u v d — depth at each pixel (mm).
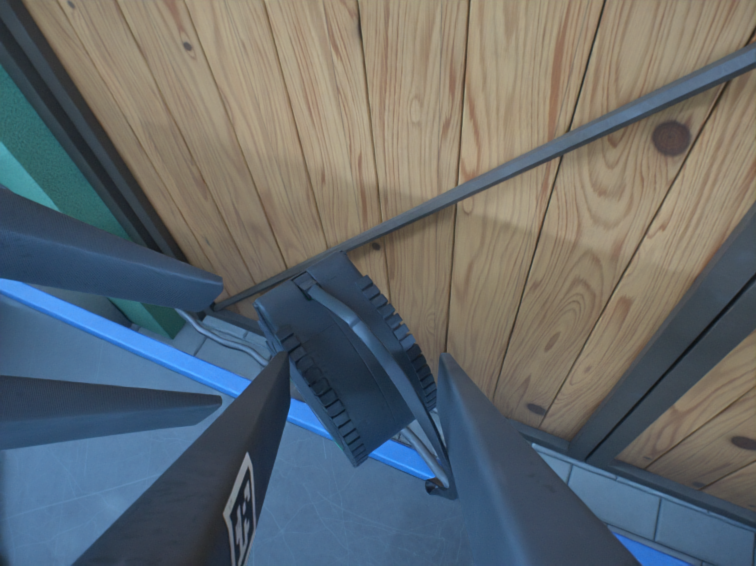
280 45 614
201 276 166
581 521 96
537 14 464
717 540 1120
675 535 1131
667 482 1140
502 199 668
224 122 776
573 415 1085
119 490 362
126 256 152
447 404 159
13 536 350
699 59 437
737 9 397
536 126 559
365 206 800
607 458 1136
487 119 578
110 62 772
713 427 897
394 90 599
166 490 101
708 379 793
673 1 411
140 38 702
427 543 334
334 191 802
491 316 906
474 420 132
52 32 770
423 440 1275
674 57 444
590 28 454
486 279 824
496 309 881
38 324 439
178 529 91
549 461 1231
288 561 333
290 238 976
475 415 135
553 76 505
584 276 722
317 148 737
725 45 420
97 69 803
